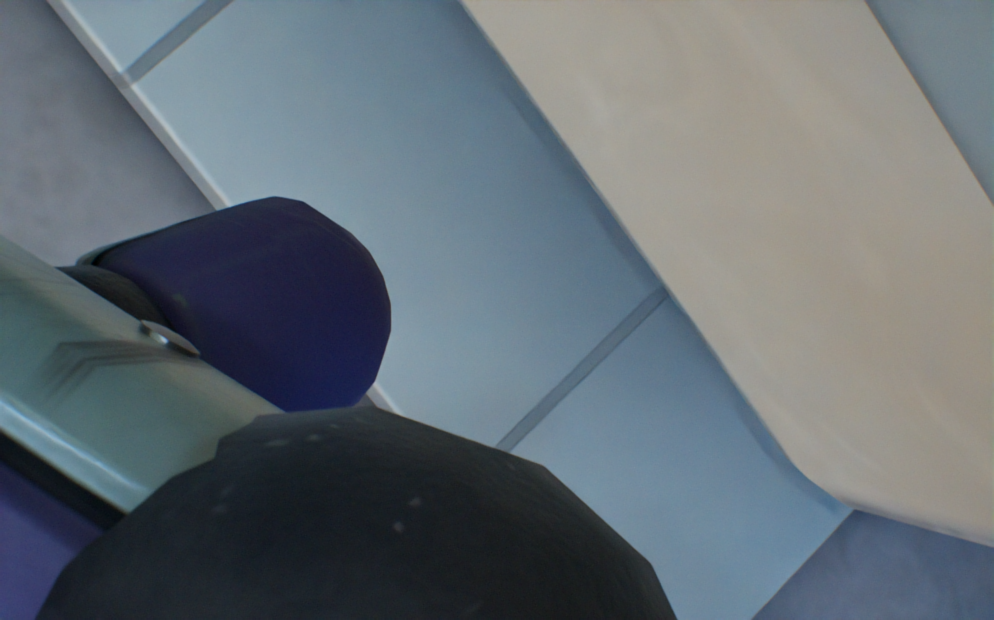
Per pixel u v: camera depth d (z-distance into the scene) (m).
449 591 0.050
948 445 0.222
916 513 0.244
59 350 0.056
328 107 0.274
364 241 0.277
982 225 0.182
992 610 0.339
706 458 0.302
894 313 0.209
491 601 0.050
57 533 0.053
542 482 0.056
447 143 0.282
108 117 0.271
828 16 0.177
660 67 0.209
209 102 0.267
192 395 0.057
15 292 0.059
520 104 0.286
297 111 0.272
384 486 0.052
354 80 0.275
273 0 0.270
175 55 0.264
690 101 0.210
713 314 0.246
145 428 0.054
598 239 0.292
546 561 0.052
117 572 0.051
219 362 0.106
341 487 0.052
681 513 0.300
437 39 0.280
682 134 0.217
